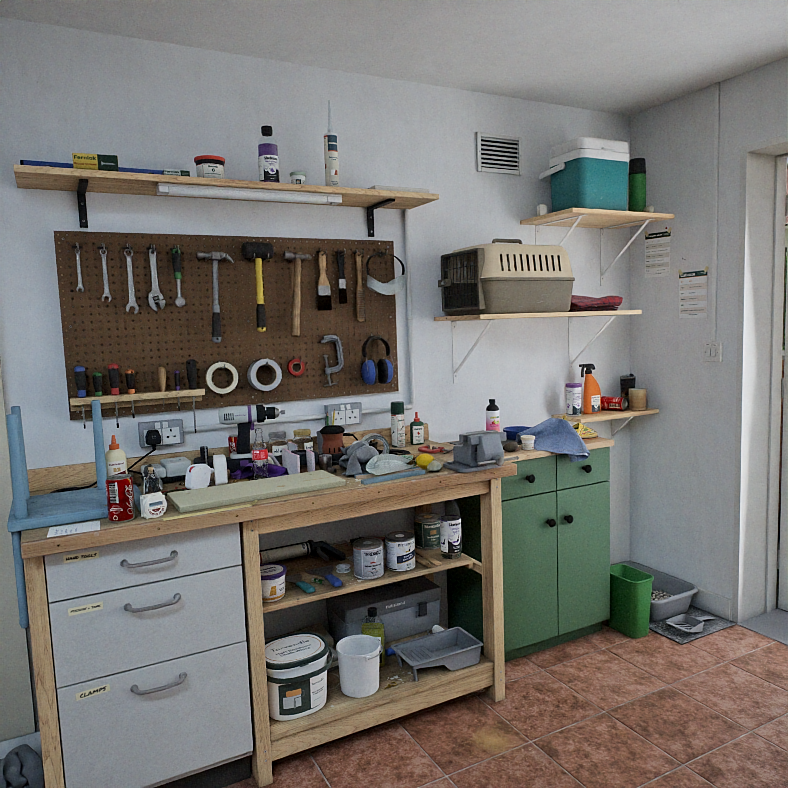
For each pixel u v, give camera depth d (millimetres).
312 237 2521
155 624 1806
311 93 2477
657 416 3227
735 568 2913
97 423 1977
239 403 2411
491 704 2374
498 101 2868
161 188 2055
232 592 1900
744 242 2756
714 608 3009
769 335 2875
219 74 2318
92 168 1986
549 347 3103
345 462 2266
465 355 2886
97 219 2172
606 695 2404
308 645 2148
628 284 3310
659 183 3109
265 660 1962
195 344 2323
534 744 2145
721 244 2851
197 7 1993
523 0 2022
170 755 1851
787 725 2193
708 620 2944
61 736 1716
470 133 2814
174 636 1832
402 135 2666
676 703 2339
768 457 2933
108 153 2173
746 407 2838
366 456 2181
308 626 2574
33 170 1871
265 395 2455
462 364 2819
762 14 2175
